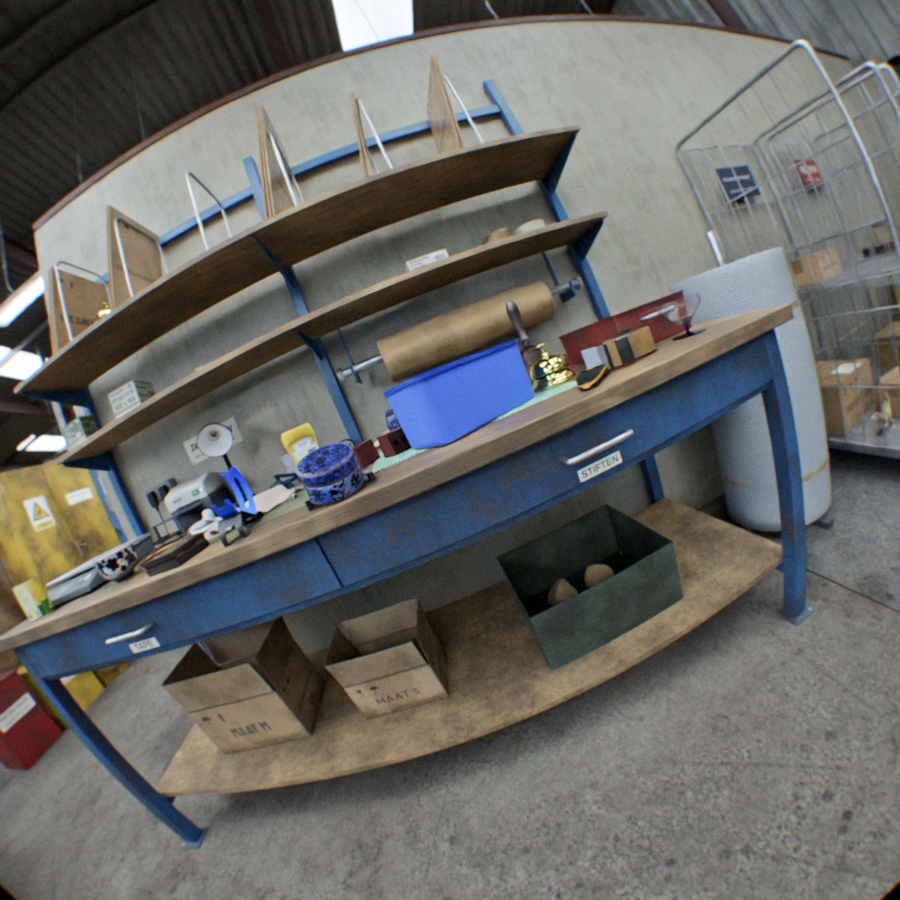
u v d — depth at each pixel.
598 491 1.449
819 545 0.915
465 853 0.555
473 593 1.339
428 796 0.743
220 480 1.239
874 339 1.380
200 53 2.587
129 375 1.204
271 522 0.622
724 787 0.472
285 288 1.245
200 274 0.939
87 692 1.593
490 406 0.709
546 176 1.227
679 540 1.083
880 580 0.646
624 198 1.334
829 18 1.265
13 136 1.975
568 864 0.462
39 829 0.573
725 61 1.298
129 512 1.216
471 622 1.166
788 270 0.876
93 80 2.119
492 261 1.173
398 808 0.723
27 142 2.173
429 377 0.637
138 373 1.209
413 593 1.414
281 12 2.547
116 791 0.844
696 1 2.220
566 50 1.227
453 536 0.603
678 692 0.764
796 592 0.729
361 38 3.297
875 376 1.348
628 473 1.456
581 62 1.241
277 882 0.524
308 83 1.144
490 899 0.432
